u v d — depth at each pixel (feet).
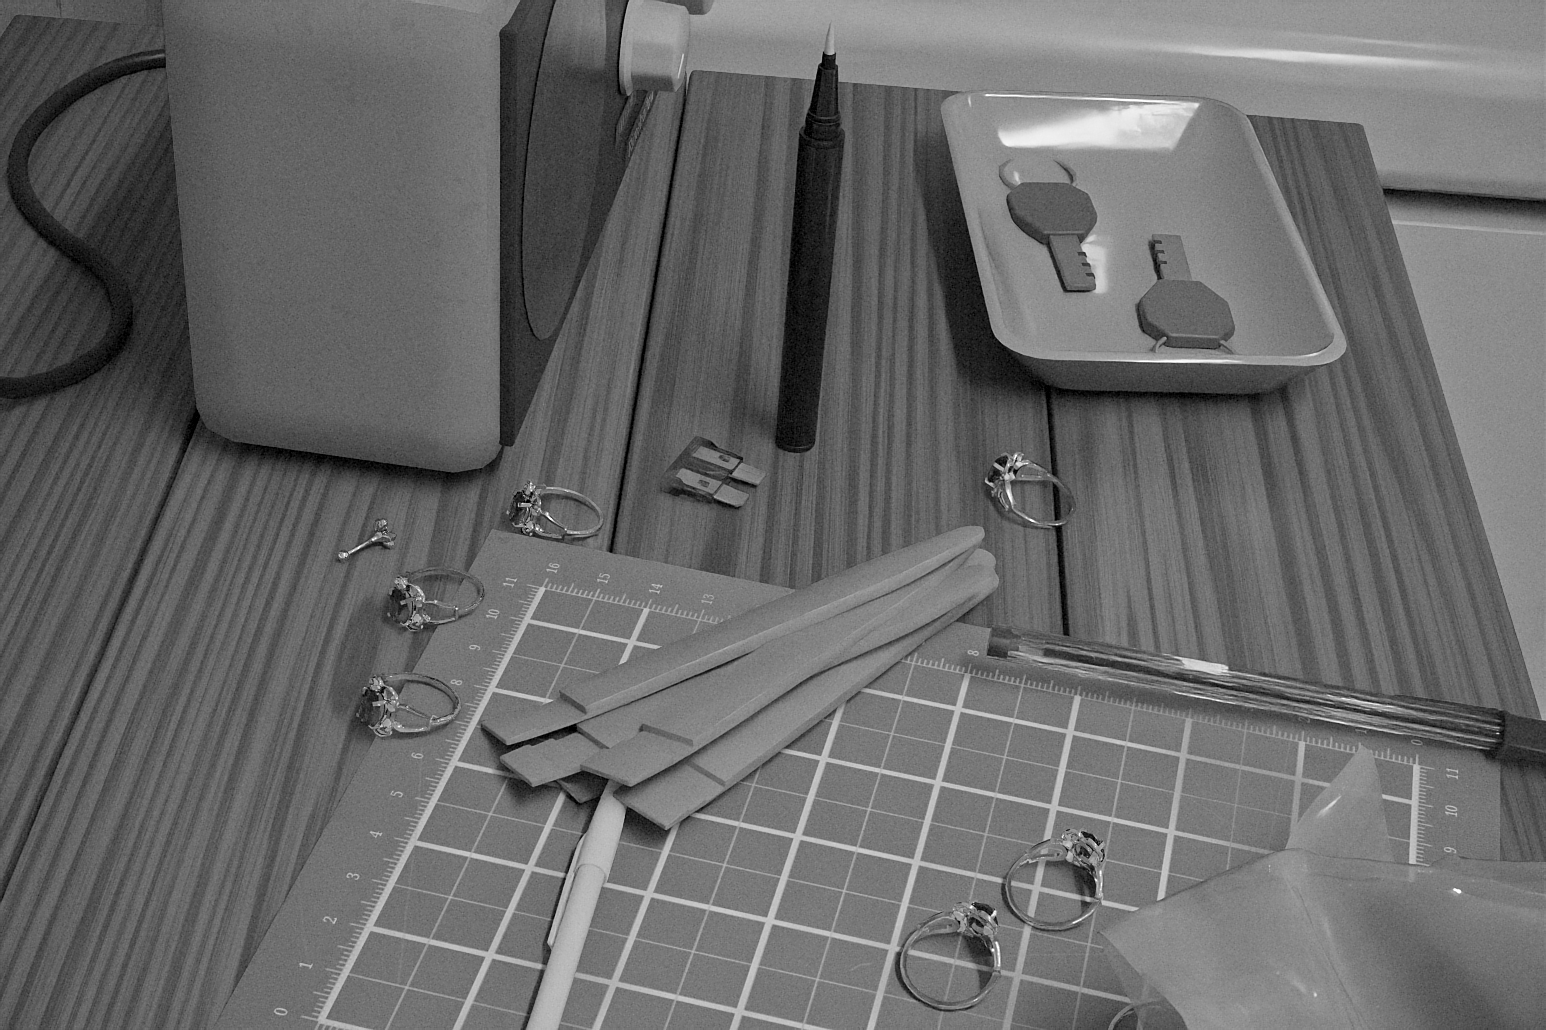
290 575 1.940
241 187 1.878
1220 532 2.063
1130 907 1.696
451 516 2.014
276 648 1.870
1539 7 3.015
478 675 1.845
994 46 2.905
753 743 1.765
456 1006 1.587
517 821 1.725
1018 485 2.098
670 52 2.248
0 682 1.820
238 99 1.833
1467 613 1.997
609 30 2.184
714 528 2.023
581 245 2.189
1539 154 2.947
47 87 2.546
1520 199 3.061
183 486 2.023
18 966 1.604
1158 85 2.919
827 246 1.997
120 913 1.646
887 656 1.857
